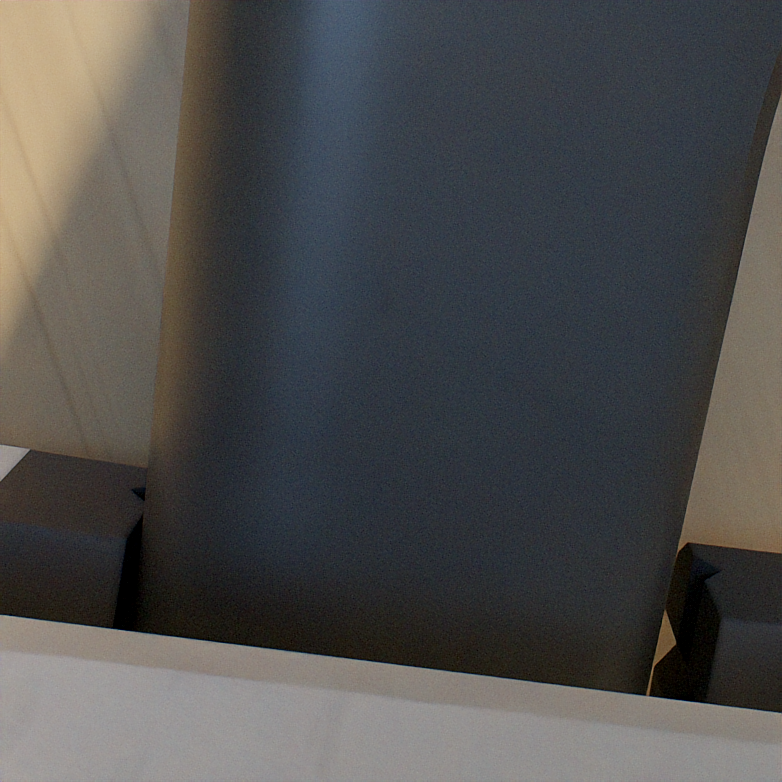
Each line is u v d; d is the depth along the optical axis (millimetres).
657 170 90
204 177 87
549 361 89
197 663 57
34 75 119
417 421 87
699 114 91
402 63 85
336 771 51
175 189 91
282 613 86
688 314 92
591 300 90
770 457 135
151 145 121
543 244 89
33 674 53
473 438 89
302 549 86
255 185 85
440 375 88
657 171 91
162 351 91
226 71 86
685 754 56
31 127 119
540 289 89
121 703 53
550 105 88
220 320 86
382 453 87
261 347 85
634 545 92
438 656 89
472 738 55
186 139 89
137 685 54
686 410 93
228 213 86
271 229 85
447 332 88
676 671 110
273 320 85
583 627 92
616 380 91
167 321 90
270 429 86
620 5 89
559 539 91
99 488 99
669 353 92
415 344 87
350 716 55
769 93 93
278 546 86
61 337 122
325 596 87
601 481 91
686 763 56
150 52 120
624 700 62
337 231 85
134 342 123
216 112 86
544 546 90
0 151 119
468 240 87
